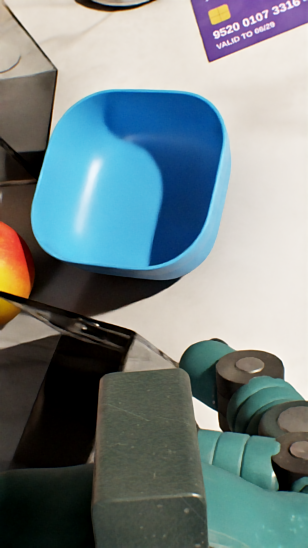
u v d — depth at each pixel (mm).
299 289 395
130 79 471
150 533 98
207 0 470
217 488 129
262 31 450
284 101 432
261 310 398
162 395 116
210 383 239
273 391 220
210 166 426
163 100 412
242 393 225
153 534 98
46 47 501
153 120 431
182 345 406
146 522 97
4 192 475
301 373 381
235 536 120
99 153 447
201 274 415
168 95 406
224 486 130
